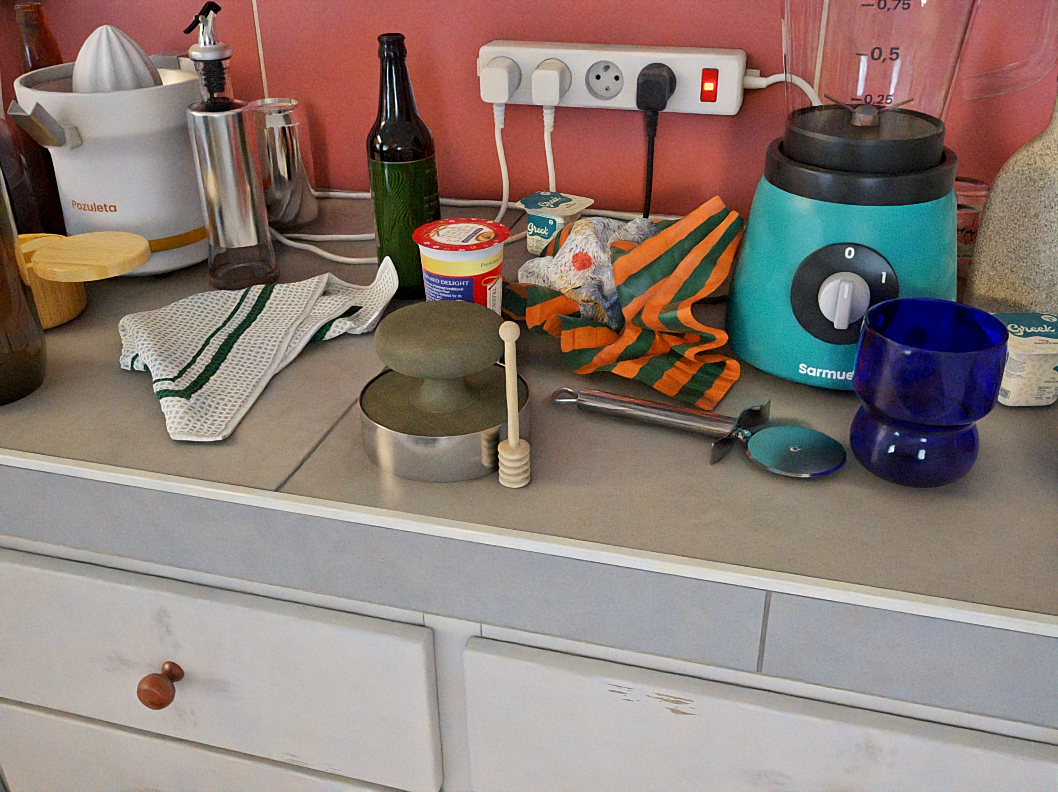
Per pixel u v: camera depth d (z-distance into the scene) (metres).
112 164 0.901
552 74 0.993
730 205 1.076
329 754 0.840
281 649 0.797
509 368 0.615
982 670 0.555
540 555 0.603
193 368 0.773
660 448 0.689
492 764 0.791
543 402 0.747
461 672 0.783
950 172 0.699
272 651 0.801
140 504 0.676
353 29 1.100
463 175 1.143
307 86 1.145
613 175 1.095
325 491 0.648
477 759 0.793
